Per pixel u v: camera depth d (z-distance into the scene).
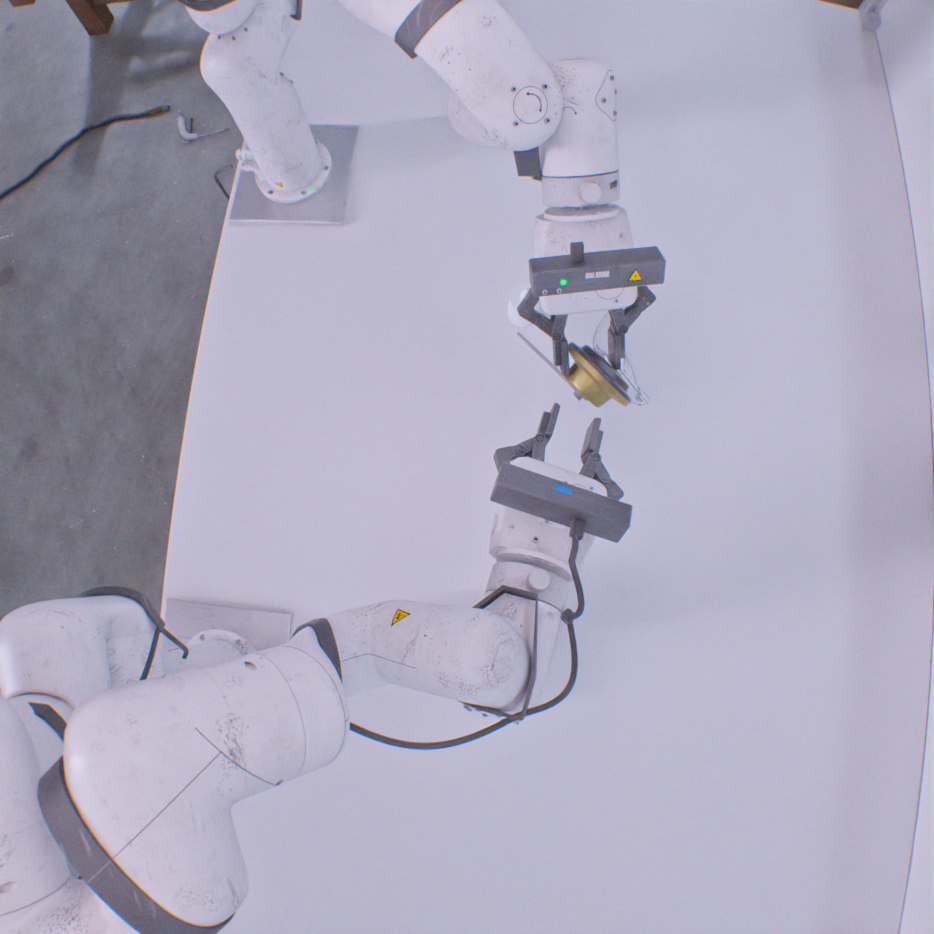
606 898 0.813
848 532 0.895
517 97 0.463
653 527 0.898
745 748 0.846
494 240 0.968
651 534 0.896
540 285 0.576
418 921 0.808
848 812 0.827
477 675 0.464
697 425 0.921
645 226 0.972
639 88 1.017
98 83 2.077
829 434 0.919
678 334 0.943
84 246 1.962
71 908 0.282
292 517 0.901
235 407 0.927
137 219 1.975
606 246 0.606
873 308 0.952
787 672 0.863
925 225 0.939
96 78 2.081
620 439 0.918
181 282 1.935
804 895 0.808
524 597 0.560
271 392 0.930
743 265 0.962
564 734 0.852
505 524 0.602
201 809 0.303
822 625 0.873
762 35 1.041
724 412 0.924
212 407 0.927
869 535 0.894
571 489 0.568
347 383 0.932
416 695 0.862
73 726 0.296
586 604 0.881
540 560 0.585
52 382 1.886
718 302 0.952
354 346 0.941
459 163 0.991
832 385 0.931
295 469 0.912
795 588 0.882
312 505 0.904
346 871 0.821
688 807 0.834
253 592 0.884
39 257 1.959
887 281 0.960
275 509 0.903
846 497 0.903
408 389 0.930
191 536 0.897
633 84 1.018
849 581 0.883
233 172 1.999
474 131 0.518
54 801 0.285
